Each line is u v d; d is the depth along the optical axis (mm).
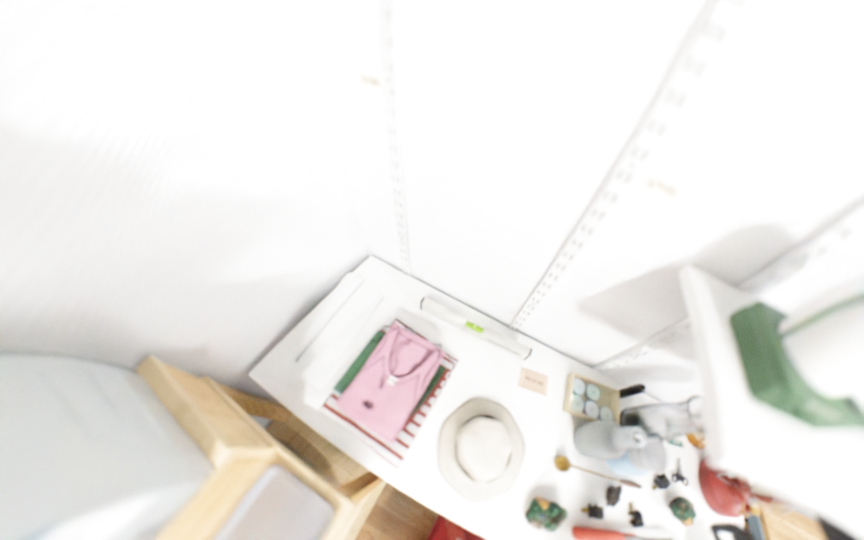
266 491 279
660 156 252
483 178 378
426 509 833
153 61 175
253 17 235
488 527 359
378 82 340
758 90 173
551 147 302
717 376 194
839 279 222
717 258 293
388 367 455
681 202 272
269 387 434
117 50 153
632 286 388
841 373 136
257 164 336
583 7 197
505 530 359
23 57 129
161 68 183
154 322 269
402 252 617
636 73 214
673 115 213
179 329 307
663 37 185
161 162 221
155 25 164
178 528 190
